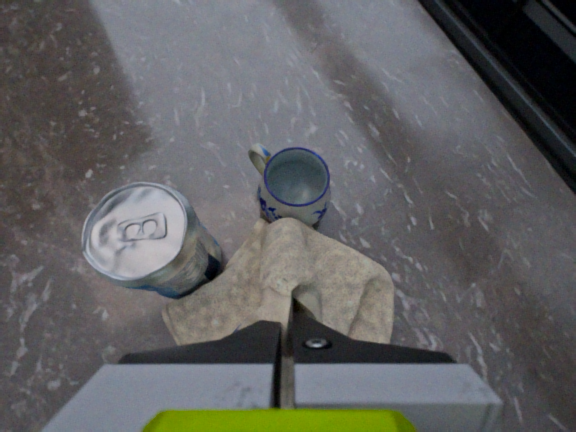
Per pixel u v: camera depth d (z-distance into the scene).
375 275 0.254
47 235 0.296
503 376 0.271
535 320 0.288
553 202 0.328
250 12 0.401
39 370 0.259
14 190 0.310
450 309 0.288
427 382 0.059
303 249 0.177
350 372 0.062
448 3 1.643
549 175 0.339
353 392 0.057
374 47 0.389
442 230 0.313
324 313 0.248
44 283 0.282
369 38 0.394
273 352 0.074
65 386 0.256
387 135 0.347
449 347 0.277
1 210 0.302
